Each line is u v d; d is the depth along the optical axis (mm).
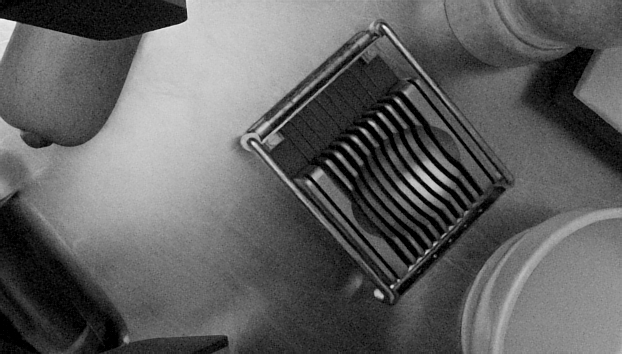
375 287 345
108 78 275
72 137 277
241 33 327
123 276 318
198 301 326
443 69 350
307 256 337
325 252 339
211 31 324
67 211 311
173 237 323
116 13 140
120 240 317
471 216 339
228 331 329
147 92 318
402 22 345
